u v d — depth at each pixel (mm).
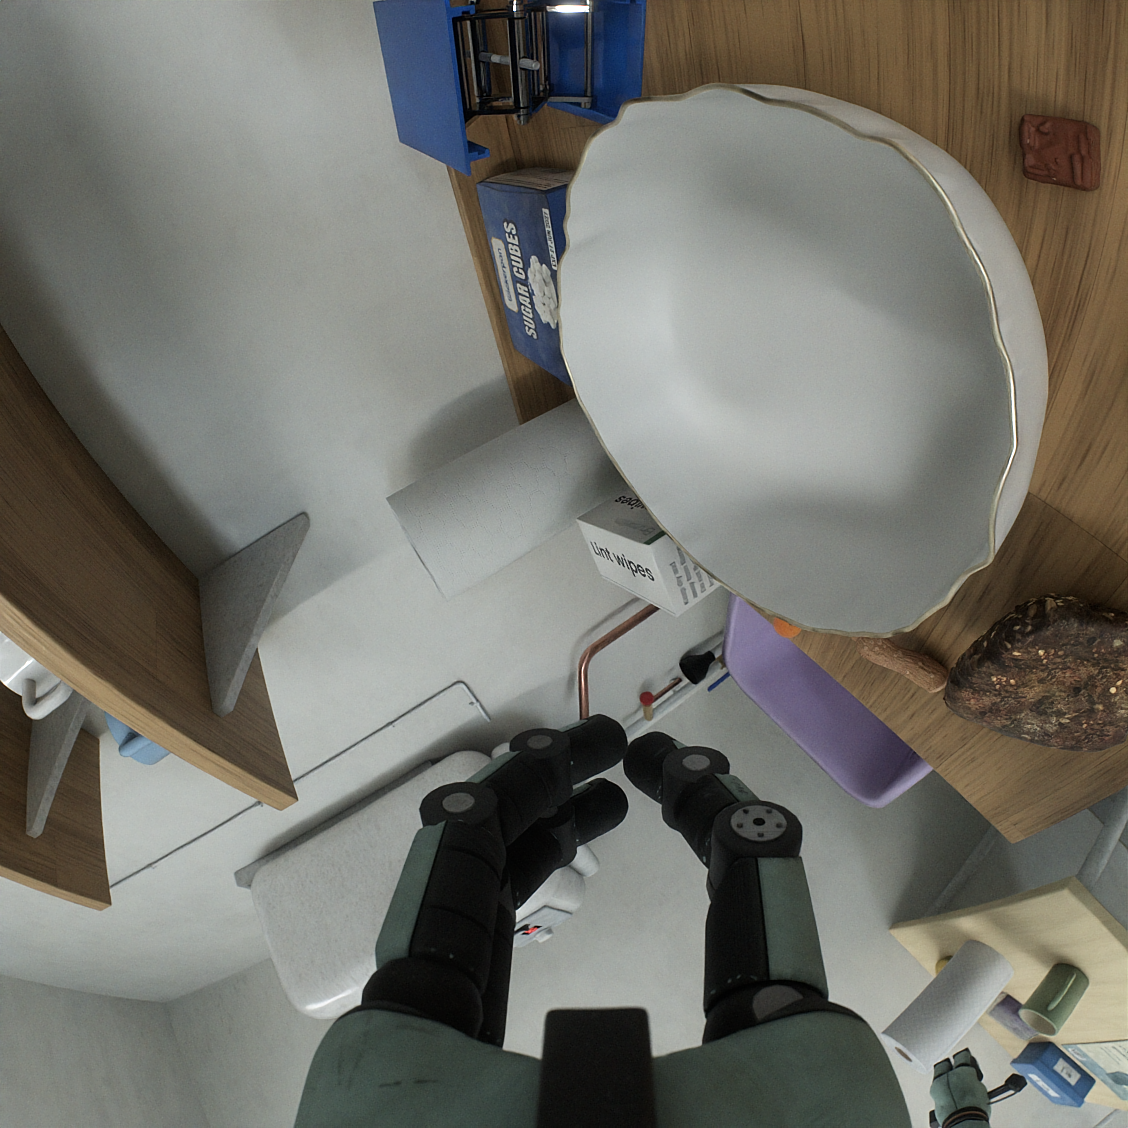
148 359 324
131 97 199
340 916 643
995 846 925
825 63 146
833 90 153
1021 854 884
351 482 500
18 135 161
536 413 559
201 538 435
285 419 424
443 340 467
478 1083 54
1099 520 154
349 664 639
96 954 661
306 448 452
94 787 407
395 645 666
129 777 519
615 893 1102
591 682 1029
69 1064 489
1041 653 161
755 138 186
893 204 160
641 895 1088
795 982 83
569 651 912
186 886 704
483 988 89
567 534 729
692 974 937
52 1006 578
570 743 174
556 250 325
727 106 164
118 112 201
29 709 231
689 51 192
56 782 320
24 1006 503
